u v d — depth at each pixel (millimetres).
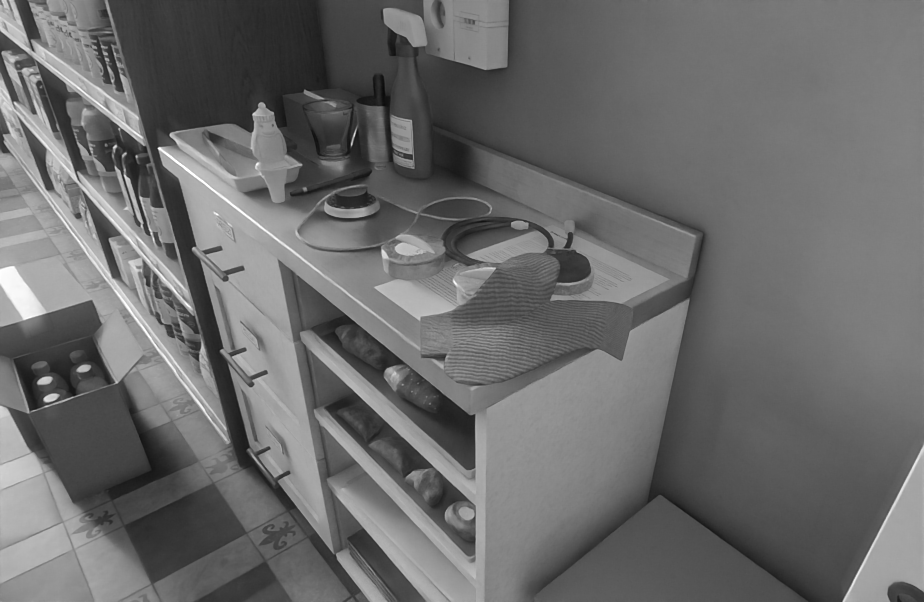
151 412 1793
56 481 1569
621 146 838
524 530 799
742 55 677
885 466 718
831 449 762
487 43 901
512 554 804
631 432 891
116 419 1496
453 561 860
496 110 995
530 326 686
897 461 705
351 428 1049
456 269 796
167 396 1853
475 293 696
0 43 2490
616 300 754
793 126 663
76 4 1347
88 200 2031
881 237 636
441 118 1107
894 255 633
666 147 787
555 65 874
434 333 673
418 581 1010
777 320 755
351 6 1194
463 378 611
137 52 1110
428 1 960
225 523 1485
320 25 1302
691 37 713
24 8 1737
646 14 744
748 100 689
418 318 703
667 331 833
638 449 933
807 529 829
